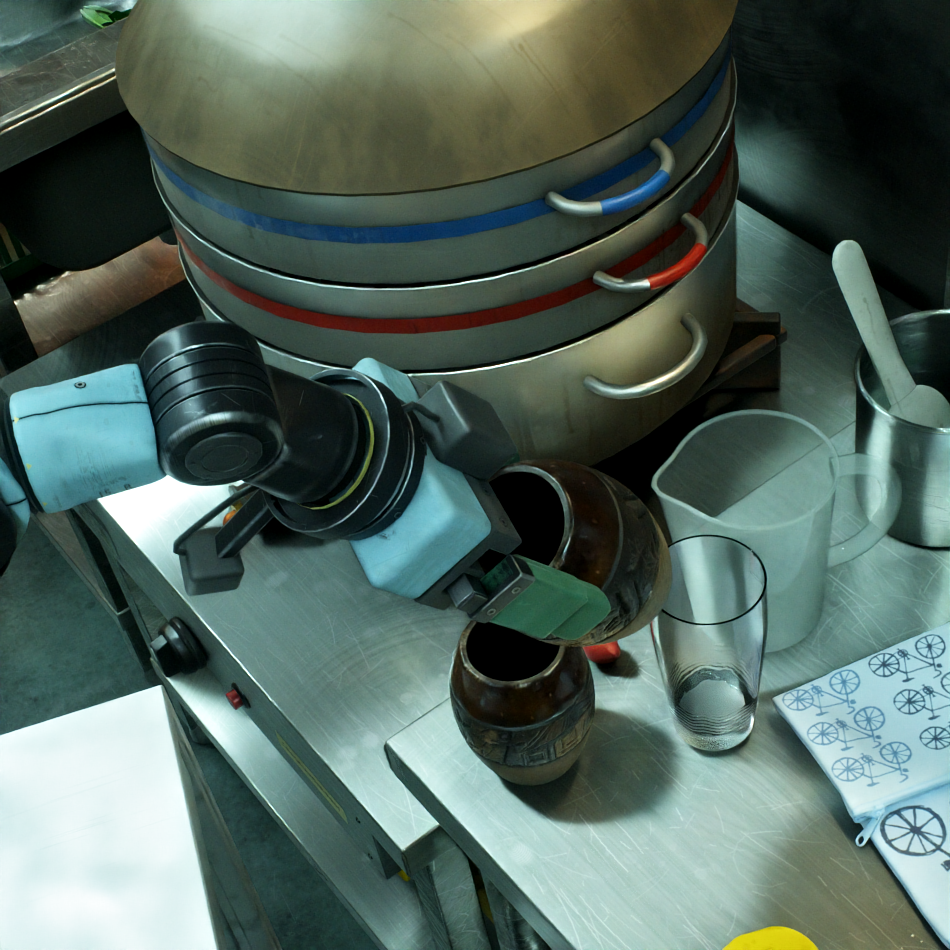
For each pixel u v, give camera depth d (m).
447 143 1.115
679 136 1.195
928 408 1.133
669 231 1.242
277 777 1.855
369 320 1.217
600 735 1.069
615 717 1.077
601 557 0.767
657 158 1.189
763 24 1.552
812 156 1.596
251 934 1.287
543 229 1.168
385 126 1.117
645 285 1.195
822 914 0.963
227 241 1.231
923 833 0.981
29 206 1.768
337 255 1.179
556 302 1.216
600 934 0.973
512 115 1.117
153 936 0.987
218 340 0.615
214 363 0.609
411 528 0.673
